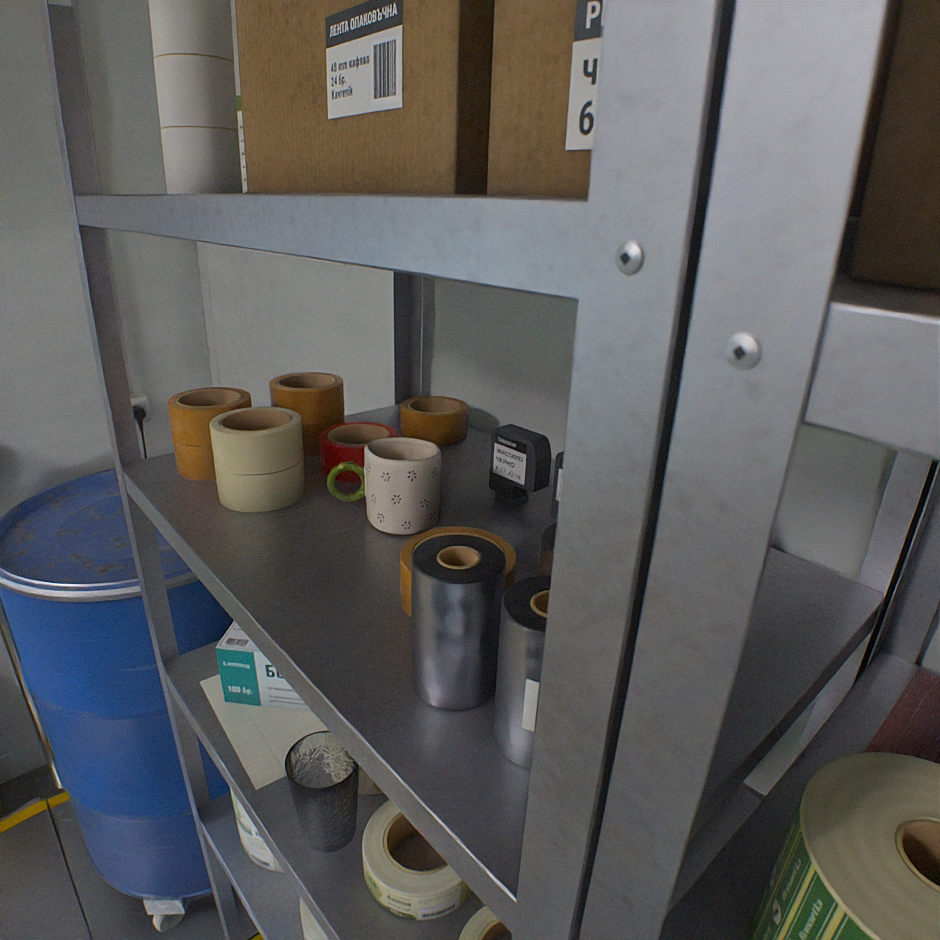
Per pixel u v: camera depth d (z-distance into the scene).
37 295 1.580
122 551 1.221
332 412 0.883
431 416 0.923
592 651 0.234
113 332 0.788
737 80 0.147
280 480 0.725
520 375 0.954
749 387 0.165
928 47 0.163
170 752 1.254
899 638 0.610
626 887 0.251
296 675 0.495
